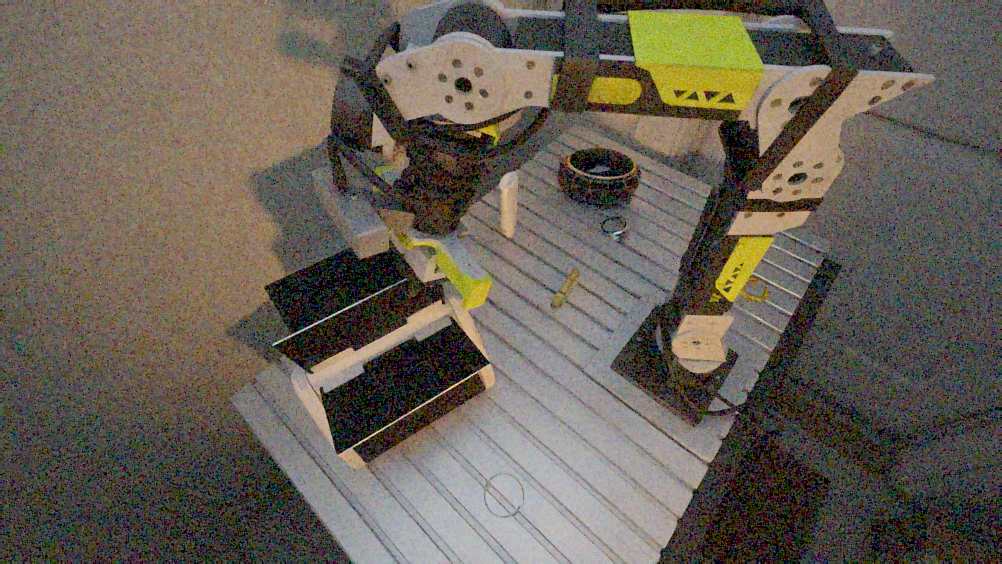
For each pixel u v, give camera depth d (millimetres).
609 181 792
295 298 486
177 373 753
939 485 1085
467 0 272
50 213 498
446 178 313
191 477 930
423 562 502
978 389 1027
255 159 649
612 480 549
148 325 664
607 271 747
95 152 498
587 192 812
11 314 522
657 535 513
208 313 734
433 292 482
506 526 522
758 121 260
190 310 705
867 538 1148
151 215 581
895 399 1200
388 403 438
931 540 1002
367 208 309
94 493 759
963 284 909
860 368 1211
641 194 860
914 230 905
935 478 1092
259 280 779
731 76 238
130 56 476
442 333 508
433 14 288
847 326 1157
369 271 514
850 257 1031
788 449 1285
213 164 606
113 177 525
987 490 997
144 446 786
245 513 1179
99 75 465
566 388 625
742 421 593
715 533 1150
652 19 269
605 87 252
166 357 719
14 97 427
